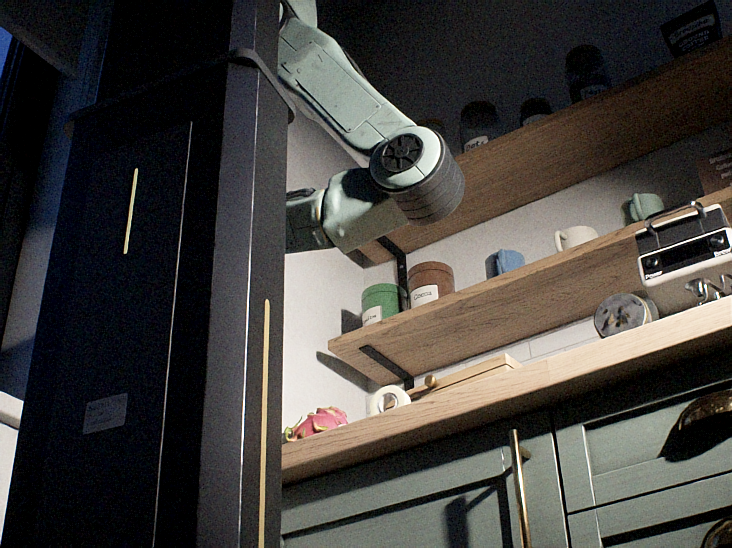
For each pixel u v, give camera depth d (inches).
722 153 69.10
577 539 43.54
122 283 36.88
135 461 32.13
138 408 33.28
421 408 49.82
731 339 43.04
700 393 43.70
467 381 53.58
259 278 36.51
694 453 42.24
